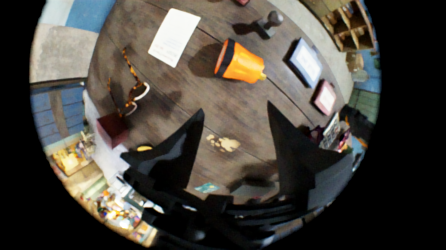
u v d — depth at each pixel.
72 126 0.271
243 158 0.228
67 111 0.225
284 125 0.053
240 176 0.233
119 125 0.259
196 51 0.228
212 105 0.231
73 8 0.104
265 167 0.219
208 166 0.245
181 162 0.068
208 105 0.232
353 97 0.571
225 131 0.230
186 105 0.240
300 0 0.800
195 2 0.220
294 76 0.196
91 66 0.308
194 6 0.221
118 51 0.267
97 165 2.220
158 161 0.051
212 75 0.226
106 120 0.234
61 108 0.176
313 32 0.835
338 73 0.766
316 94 0.180
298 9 0.846
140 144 0.279
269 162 0.217
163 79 0.245
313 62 0.169
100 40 0.286
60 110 0.168
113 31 0.269
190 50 0.230
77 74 0.262
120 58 0.266
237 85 0.219
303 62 0.175
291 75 0.197
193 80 0.233
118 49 0.267
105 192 0.744
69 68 0.203
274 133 0.065
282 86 0.203
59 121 0.152
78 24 0.166
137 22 0.249
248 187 0.203
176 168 0.062
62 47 0.132
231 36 0.214
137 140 0.280
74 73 0.241
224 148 0.234
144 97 0.258
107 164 1.851
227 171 0.238
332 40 0.753
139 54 0.252
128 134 0.286
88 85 0.324
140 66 0.254
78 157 1.492
